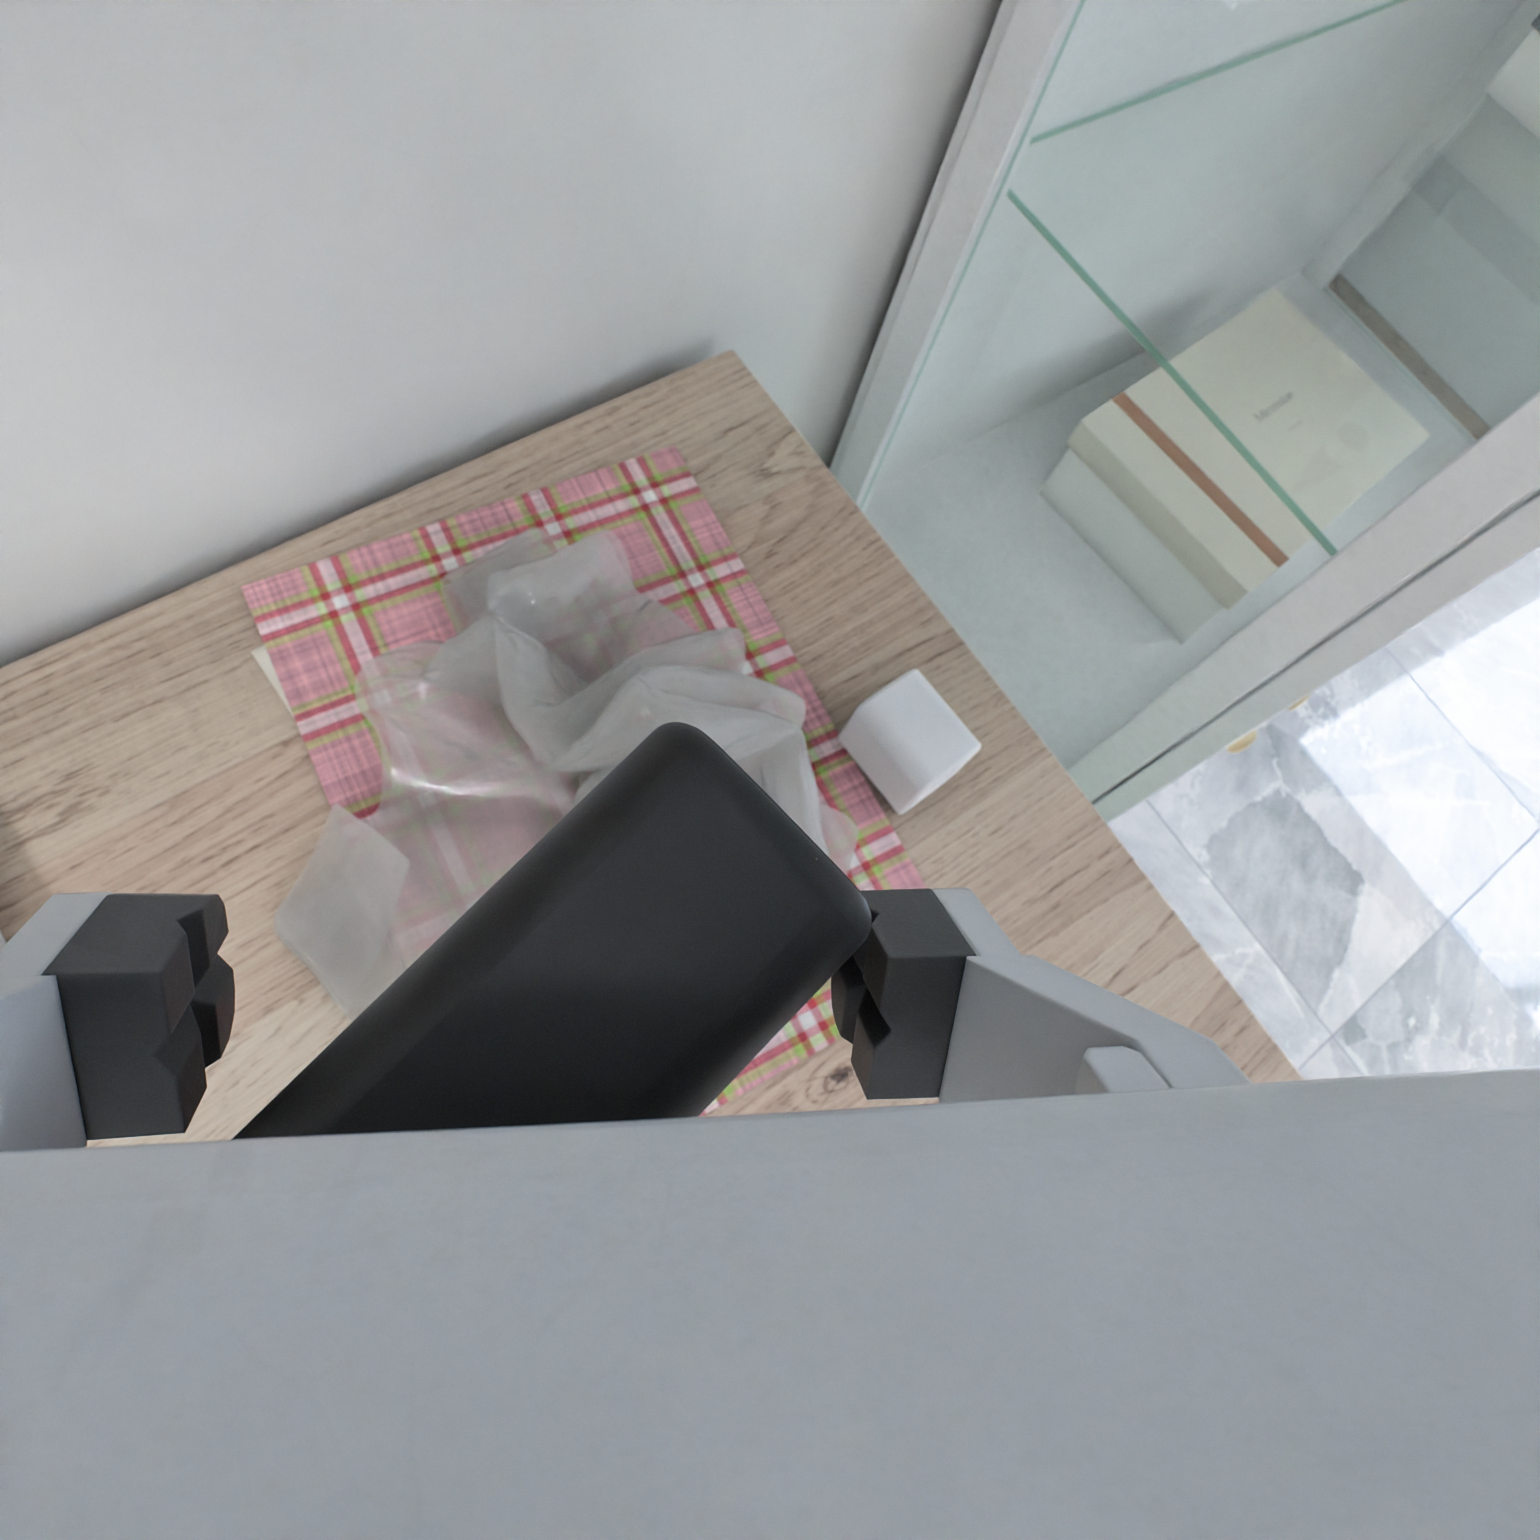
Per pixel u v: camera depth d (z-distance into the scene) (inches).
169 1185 2.14
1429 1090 2.93
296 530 20.57
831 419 31.11
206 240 14.32
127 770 17.65
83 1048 3.46
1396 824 64.32
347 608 19.39
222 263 14.76
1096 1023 3.62
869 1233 2.21
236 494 18.73
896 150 22.05
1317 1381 1.98
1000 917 19.70
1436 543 17.55
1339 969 59.81
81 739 17.69
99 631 18.43
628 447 22.03
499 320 19.15
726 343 24.34
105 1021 3.44
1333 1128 2.69
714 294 22.47
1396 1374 2.01
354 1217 2.10
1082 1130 2.60
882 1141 2.50
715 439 22.53
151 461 16.92
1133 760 27.31
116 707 18.00
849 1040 4.59
